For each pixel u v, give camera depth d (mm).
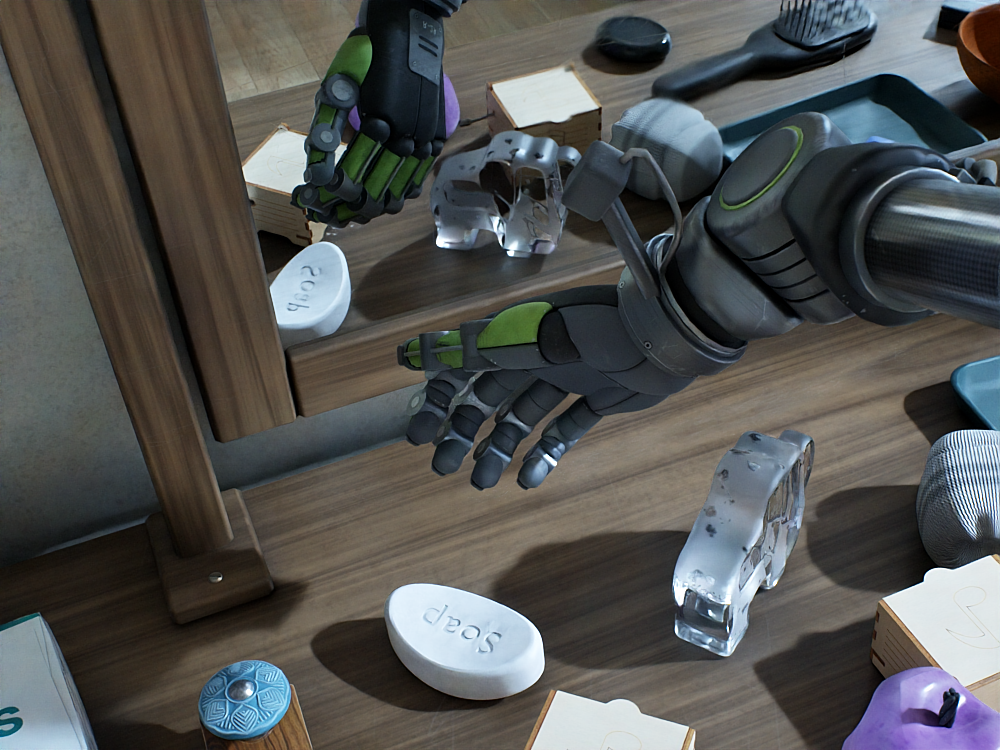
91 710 726
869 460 829
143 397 708
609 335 589
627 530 799
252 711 656
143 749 705
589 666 725
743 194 530
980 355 898
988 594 684
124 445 823
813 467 828
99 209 635
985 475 730
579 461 847
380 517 822
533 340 611
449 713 708
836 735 681
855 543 778
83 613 780
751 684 708
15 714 639
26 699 645
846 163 483
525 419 692
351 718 710
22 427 788
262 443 863
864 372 893
